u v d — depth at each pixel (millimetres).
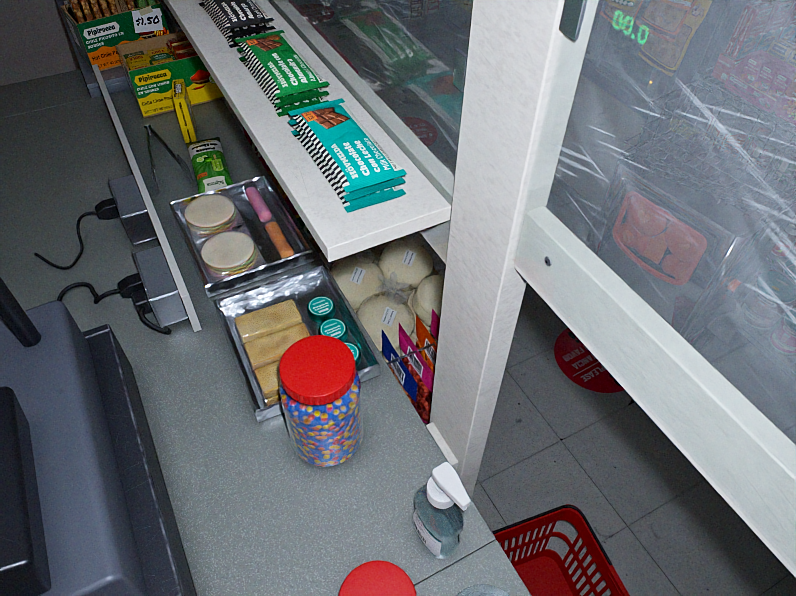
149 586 609
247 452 822
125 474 688
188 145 1268
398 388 893
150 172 1228
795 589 1619
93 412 676
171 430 842
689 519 1742
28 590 505
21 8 2119
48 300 997
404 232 570
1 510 502
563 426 1937
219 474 800
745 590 1616
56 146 1283
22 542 489
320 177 603
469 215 549
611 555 1672
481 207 525
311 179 600
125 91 1434
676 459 1866
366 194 558
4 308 646
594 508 1760
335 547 740
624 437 1914
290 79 662
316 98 686
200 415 859
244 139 1310
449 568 725
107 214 1077
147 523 651
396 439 838
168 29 1579
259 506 772
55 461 603
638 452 1880
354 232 550
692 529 1723
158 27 1448
